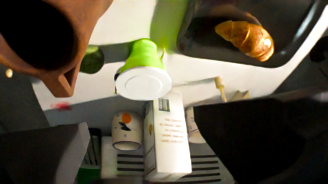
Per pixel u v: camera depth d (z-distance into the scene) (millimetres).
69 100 499
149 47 350
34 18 198
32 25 191
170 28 346
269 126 56
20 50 164
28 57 169
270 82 498
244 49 331
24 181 52
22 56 164
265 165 60
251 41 313
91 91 475
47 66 169
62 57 170
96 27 329
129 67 306
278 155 52
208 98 536
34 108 2170
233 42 329
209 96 529
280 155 51
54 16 228
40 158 67
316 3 282
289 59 398
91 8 144
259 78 481
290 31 352
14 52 156
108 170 547
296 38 361
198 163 629
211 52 383
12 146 51
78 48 145
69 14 117
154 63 312
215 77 463
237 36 314
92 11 147
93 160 815
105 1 181
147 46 351
